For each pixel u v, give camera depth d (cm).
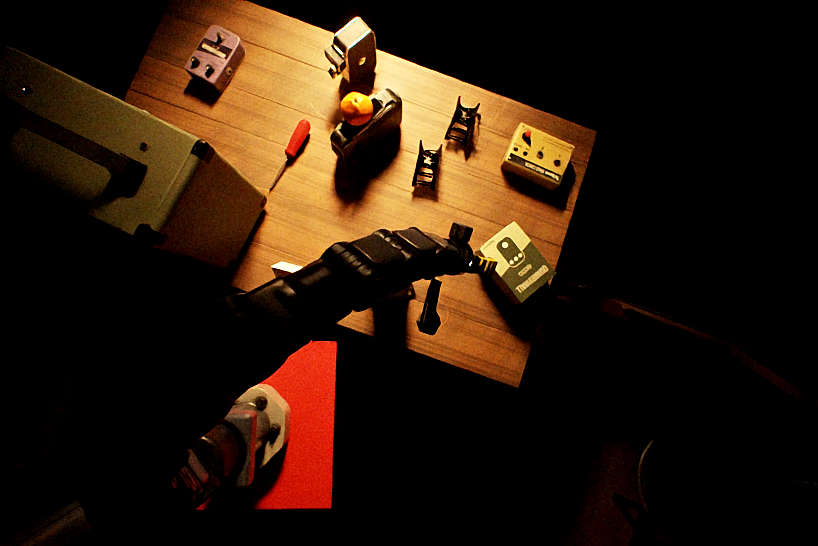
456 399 158.6
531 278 80.5
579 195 169.7
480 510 155.0
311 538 150.5
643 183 171.9
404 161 88.2
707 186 173.5
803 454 134.5
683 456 129.5
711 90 178.1
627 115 174.6
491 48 173.9
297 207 85.8
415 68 90.4
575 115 173.1
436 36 172.9
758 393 165.9
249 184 73.4
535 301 86.8
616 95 175.2
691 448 162.1
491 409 159.0
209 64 82.3
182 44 87.8
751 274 170.8
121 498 27.0
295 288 32.0
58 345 151.9
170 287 156.3
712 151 175.3
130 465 26.7
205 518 149.0
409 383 158.1
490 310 86.1
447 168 88.6
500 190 88.8
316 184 86.5
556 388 161.3
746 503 102.0
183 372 27.3
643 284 167.6
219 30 84.4
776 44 182.2
